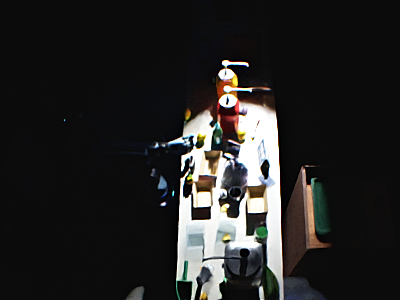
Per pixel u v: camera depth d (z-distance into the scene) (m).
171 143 1.855
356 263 1.926
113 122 3.333
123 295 2.836
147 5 3.823
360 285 2.683
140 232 2.655
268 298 1.439
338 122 3.108
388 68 3.067
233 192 1.885
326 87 3.241
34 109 2.701
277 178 1.897
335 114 3.137
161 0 3.822
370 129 3.063
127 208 2.826
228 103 1.796
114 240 2.979
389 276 2.680
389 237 1.739
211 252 1.815
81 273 2.923
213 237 1.837
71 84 3.334
